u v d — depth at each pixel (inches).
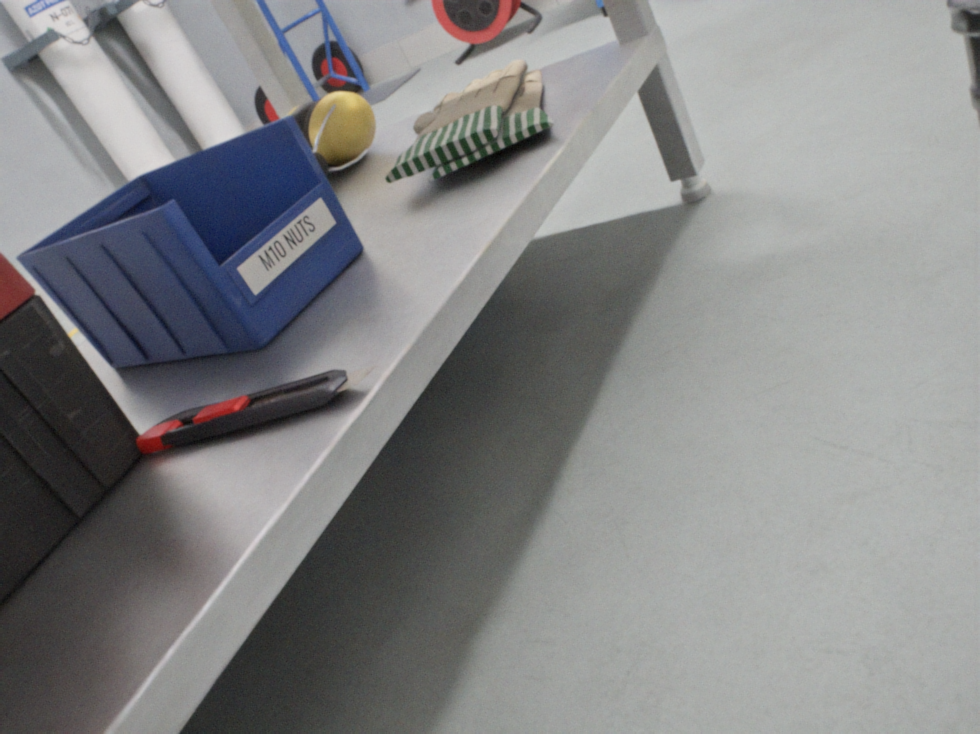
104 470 21.00
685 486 24.03
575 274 38.70
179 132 102.12
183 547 17.36
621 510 24.41
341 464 18.30
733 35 58.67
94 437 21.17
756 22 58.74
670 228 38.16
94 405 21.25
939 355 23.73
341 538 29.70
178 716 14.54
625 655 20.21
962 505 19.40
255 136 27.57
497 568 24.77
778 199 35.75
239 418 20.54
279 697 24.45
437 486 29.66
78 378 20.96
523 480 27.69
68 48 84.75
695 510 23.08
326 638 25.66
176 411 24.04
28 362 19.93
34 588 18.90
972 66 25.32
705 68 55.36
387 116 93.43
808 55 48.56
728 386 26.88
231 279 24.14
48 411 20.03
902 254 28.48
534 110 31.36
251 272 24.60
